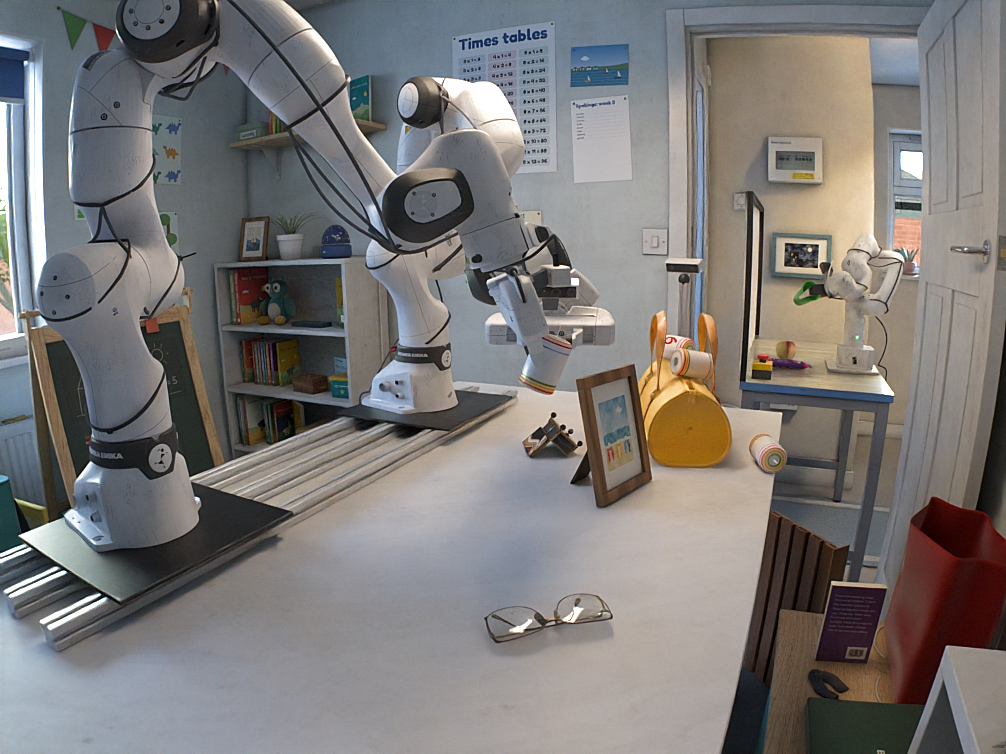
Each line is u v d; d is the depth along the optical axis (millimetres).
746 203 1952
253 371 2856
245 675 559
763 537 834
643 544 833
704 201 2878
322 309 2747
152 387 734
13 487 1809
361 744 478
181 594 695
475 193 770
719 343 3228
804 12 1703
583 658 597
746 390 2057
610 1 1972
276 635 629
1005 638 964
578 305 1048
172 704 504
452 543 849
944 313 1425
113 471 719
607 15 1989
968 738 380
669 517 913
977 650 469
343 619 665
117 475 719
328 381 2816
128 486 724
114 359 682
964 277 1245
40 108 1828
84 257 615
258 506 875
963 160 1230
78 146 631
